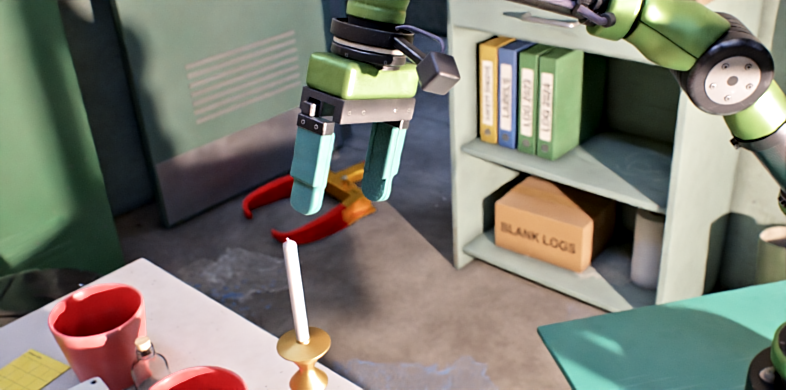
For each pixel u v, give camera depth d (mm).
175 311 1062
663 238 2195
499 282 2490
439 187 3084
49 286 1427
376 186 731
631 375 1015
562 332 1100
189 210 2950
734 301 1139
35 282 1437
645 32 660
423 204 2970
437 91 606
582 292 2286
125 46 2585
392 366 2166
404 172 3219
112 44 2817
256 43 2956
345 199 2974
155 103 2718
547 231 2382
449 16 2183
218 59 2856
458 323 2317
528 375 2101
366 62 638
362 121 652
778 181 760
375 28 639
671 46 661
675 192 1918
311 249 2732
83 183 2386
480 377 2105
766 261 1962
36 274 1477
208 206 3011
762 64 665
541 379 2085
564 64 2142
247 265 2665
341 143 3448
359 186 3132
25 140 2216
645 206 2015
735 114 706
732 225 2301
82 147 2351
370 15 634
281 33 3034
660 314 1123
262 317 2400
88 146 2365
